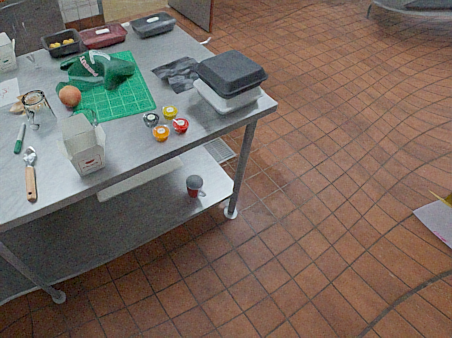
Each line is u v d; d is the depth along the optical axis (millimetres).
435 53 2904
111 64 1122
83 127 856
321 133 2099
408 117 2171
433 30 3306
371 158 1890
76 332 1199
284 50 2961
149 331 1211
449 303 1306
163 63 1294
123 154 916
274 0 3949
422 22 3506
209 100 1030
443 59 2802
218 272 1429
